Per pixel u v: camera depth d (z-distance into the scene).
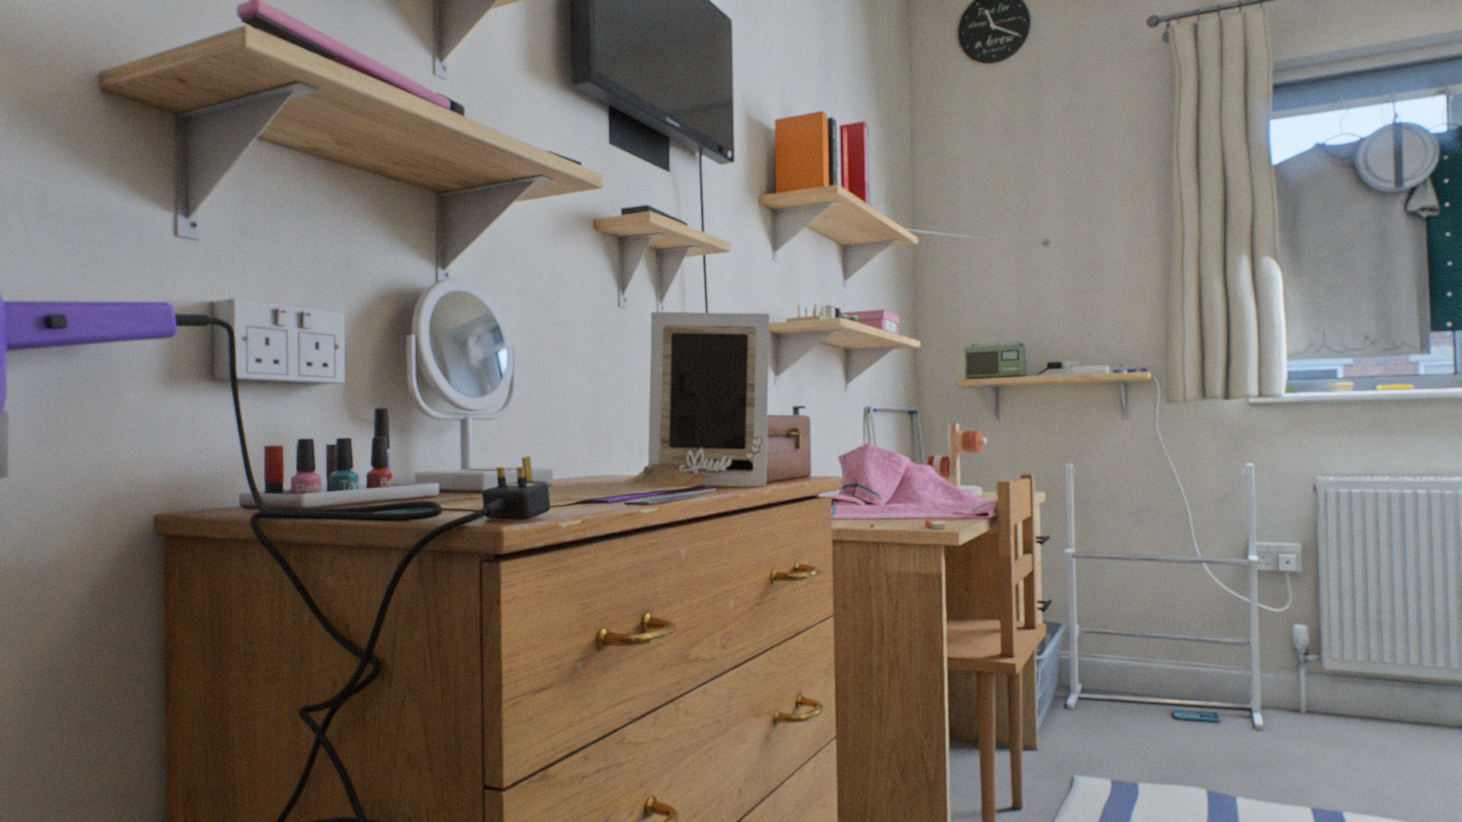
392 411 1.248
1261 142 2.946
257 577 0.885
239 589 0.897
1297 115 3.119
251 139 0.950
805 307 2.371
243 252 1.057
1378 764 2.521
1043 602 2.552
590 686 0.864
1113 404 3.282
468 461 1.295
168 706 0.945
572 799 0.835
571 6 1.571
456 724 0.772
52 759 0.869
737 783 1.131
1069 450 3.347
